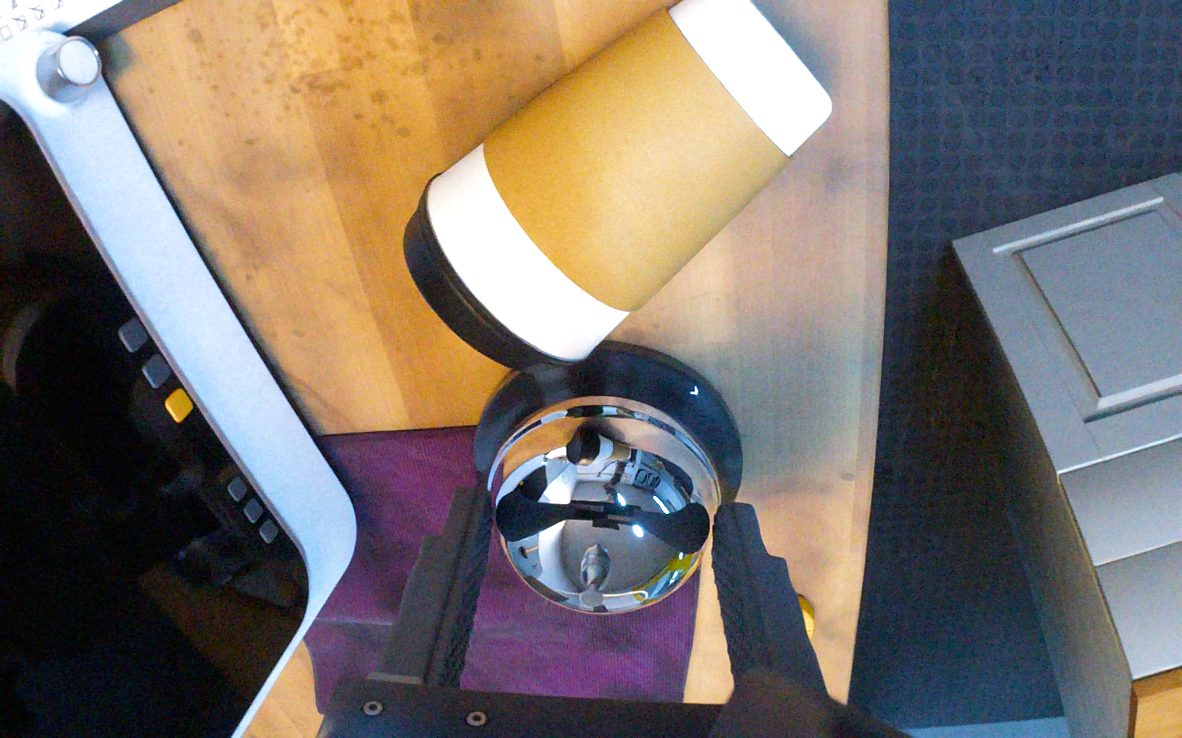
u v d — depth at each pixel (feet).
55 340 0.708
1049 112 3.372
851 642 1.206
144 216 0.830
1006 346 3.117
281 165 0.840
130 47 0.768
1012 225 3.705
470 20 0.723
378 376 1.003
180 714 0.787
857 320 0.864
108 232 0.786
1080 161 3.482
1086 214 3.492
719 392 0.948
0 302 0.655
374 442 1.061
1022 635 5.631
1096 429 2.587
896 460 4.758
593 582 0.817
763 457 0.999
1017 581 5.275
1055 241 3.488
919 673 6.042
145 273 0.829
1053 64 3.233
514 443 0.891
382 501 1.133
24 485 0.664
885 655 5.939
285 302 0.952
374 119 0.796
